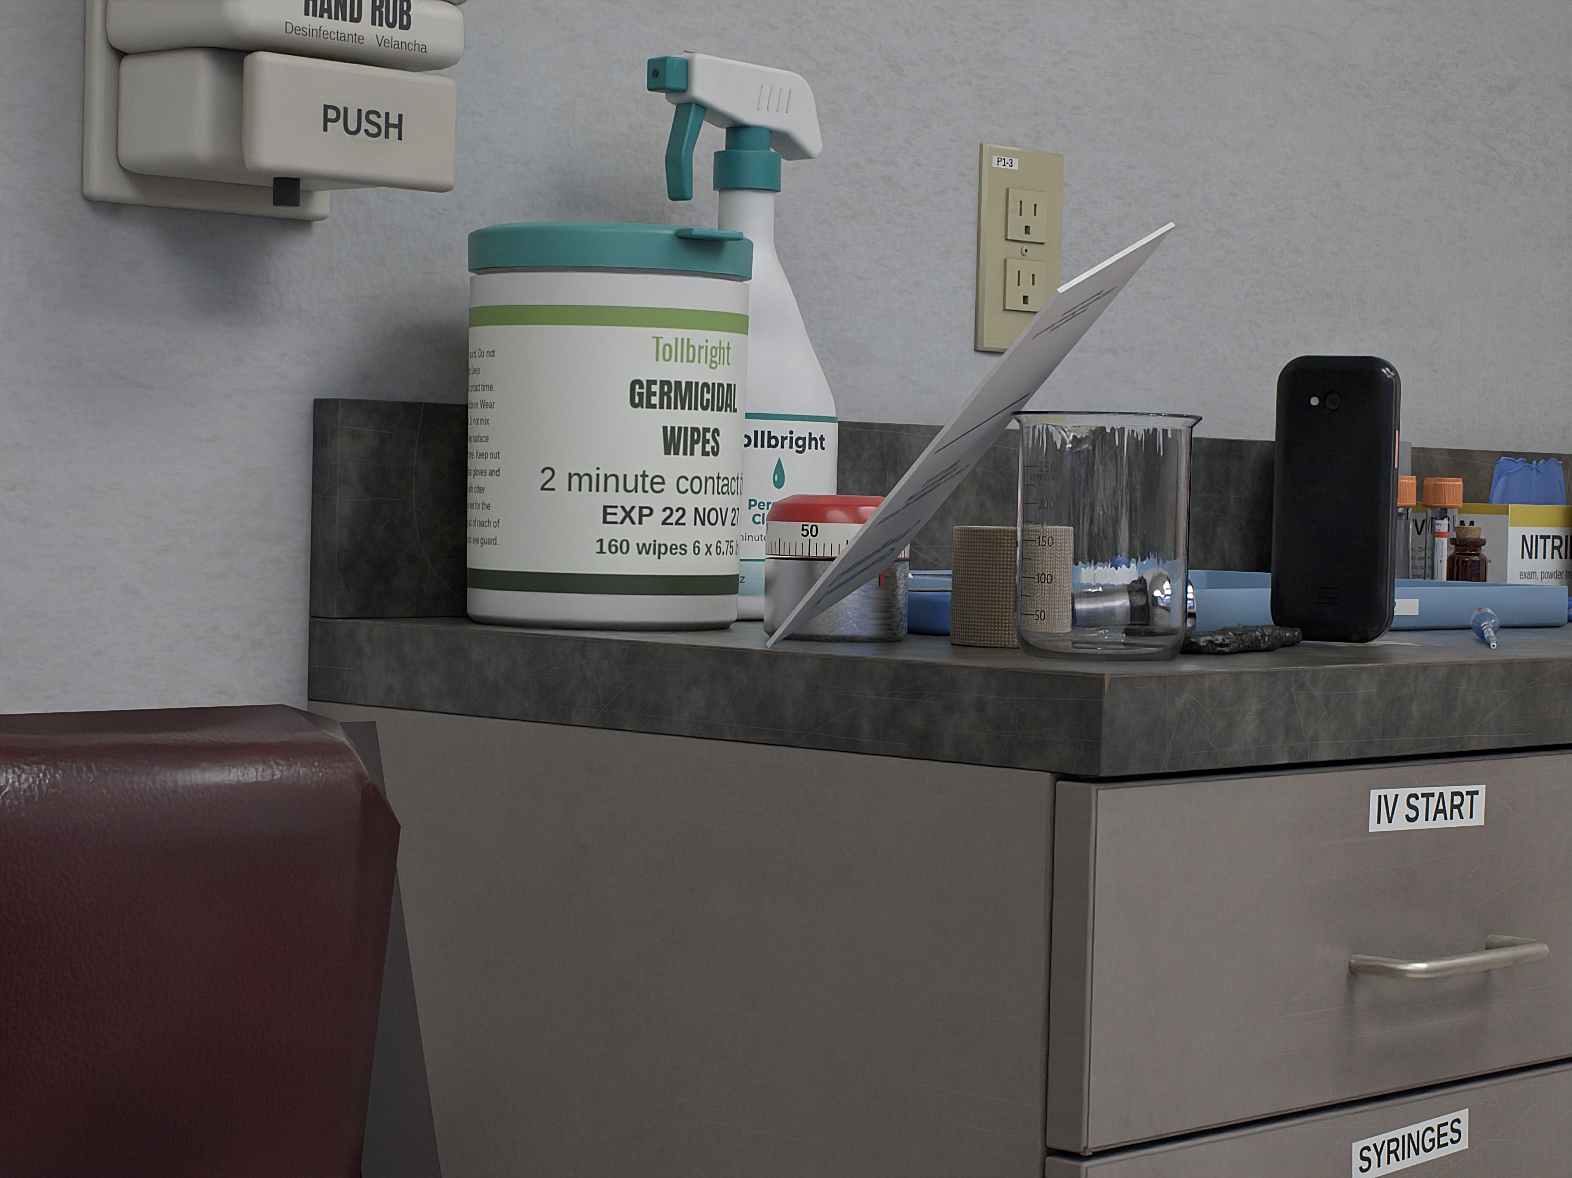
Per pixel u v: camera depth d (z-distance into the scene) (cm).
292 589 156.8
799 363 166.9
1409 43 221.0
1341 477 155.6
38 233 146.2
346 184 150.4
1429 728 141.9
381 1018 124.1
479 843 149.6
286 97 141.7
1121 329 200.4
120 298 149.4
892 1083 133.2
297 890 113.8
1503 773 146.9
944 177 188.5
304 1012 114.9
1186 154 204.3
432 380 162.4
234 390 154.0
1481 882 146.0
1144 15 200.8
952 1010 131.1
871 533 135.9
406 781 152.9
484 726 149.3
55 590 147.5
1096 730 126.2
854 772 134.5
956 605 145.5
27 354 146.0
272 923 113.1
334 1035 116.6
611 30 169.9
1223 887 132.5
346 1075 117.7
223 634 154.1
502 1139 148.6
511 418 152.1
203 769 111.5
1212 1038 132.4
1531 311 232.9
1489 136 228.2
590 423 150.7
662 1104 141.9
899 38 185.4
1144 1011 129.2
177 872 110.2
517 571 152.1
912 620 155.2
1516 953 142.3
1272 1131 135.6
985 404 132.3
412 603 159.6
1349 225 216.9
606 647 144.0
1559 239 235.1
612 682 143.8
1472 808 145.1
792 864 136.8
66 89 146.9
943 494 141.8
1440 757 143.9
